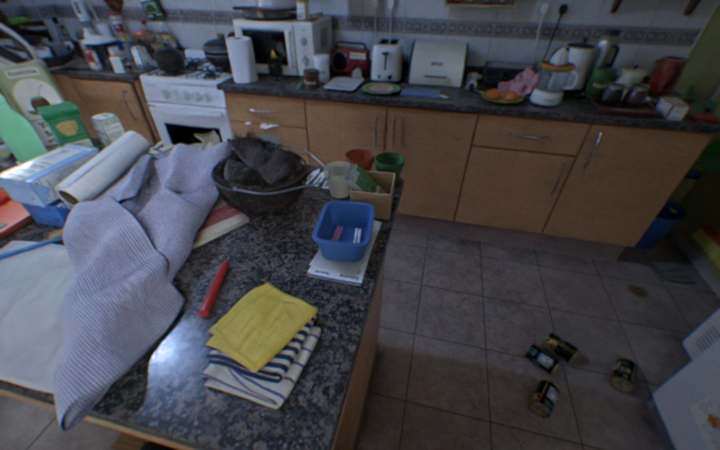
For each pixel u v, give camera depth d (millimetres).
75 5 1979
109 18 2344
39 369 493
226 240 731
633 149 1548
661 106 1481
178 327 555
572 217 1828
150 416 446
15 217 786
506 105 1578
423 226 2182
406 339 1581
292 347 503
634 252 2075
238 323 534
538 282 1872
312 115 1823
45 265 661
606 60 1649
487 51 1929
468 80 1819
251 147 808
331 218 751
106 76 1977
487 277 1899
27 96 950
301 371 497
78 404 413
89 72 1993
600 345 1563
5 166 893
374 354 1362
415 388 1398
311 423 441
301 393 472
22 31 2191
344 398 482
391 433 1263
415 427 1280
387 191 862
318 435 430
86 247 609
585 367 1477
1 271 649
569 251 2036
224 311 582
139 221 652
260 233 751
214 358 499
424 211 2033
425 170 1864
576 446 1233
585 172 1663
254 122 1936
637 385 1415
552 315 1696
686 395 1153
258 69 1937
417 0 1859
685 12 1620
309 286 628
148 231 658
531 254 2054
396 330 1619
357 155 938
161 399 464
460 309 1721
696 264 1970
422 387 1402
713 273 1849
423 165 1848
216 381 479
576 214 1811
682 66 1589
